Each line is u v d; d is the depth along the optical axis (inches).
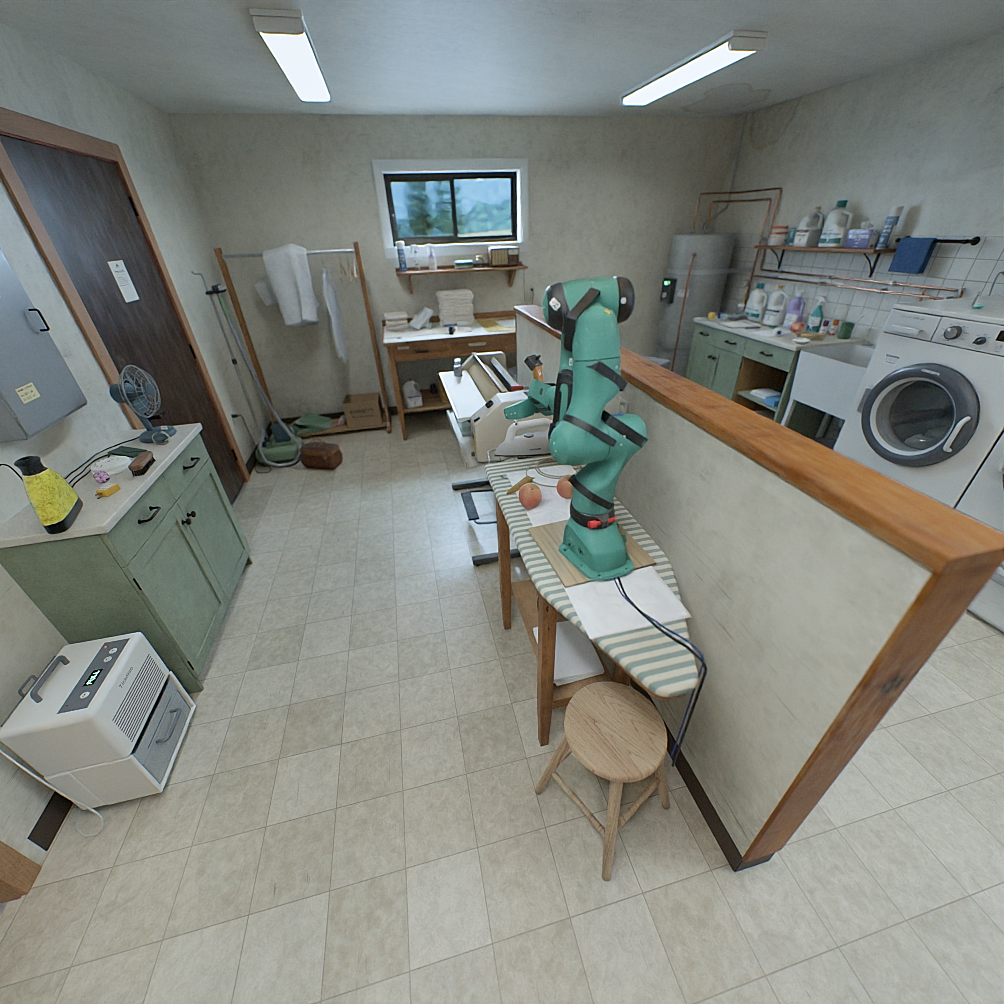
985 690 70.65
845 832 55.11
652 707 51.39
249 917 50.13
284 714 71.15
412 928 48.88
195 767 64.51
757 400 139.07
